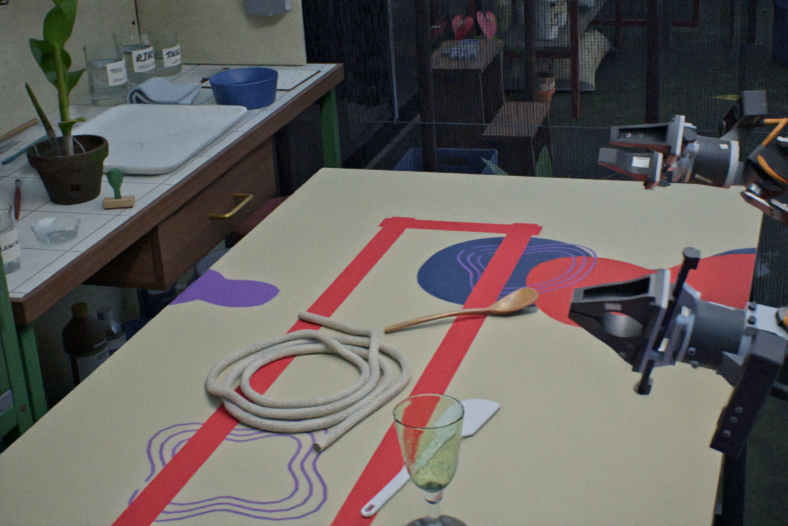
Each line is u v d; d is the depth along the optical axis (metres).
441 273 1.839
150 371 1.609
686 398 1.460
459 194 2.144
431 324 1.684
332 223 2.055
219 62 2.930
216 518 1.295
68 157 2.038
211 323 1.730
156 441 1.446
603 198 2.083
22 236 1.969
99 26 2.795
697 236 1.907
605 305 1.099
